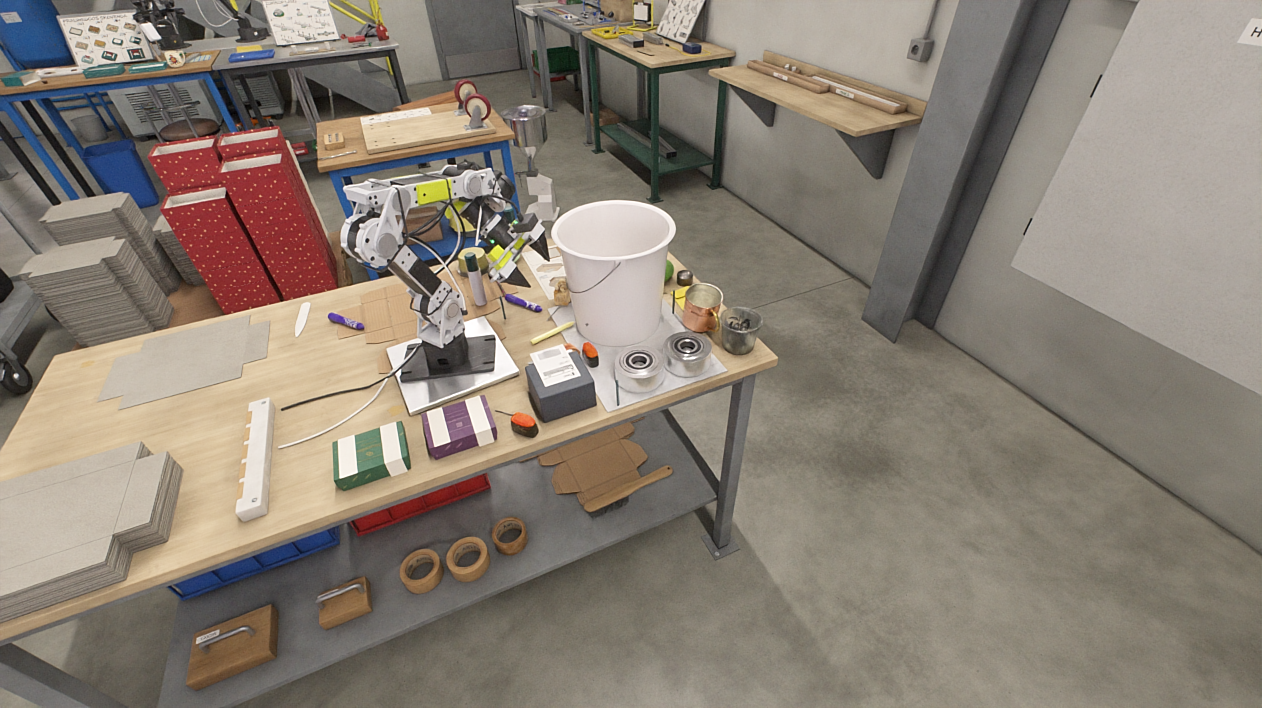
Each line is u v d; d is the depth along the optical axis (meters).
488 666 1.564
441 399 1.175
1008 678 1.501
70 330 2.469
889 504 1.932
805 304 2.871
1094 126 1.603
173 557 0.924
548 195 3.627
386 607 1.452
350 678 1.551
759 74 3.012
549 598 1.710
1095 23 1.750
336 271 2.960
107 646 1.639
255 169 2.360
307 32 4.032
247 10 5.521
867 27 2.525
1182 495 1.906
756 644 1.588
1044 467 2.033
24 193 4.341
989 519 1.875
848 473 2.039
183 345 1.371
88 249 2.424
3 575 0.846
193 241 2.419
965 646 1.567
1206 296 1.481
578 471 1.766
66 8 5.048
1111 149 1.581
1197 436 1.817
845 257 3.086
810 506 1.936
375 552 1.576
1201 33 1.346
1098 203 1.649
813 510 1.923
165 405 1.209
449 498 1.684
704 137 4.081
